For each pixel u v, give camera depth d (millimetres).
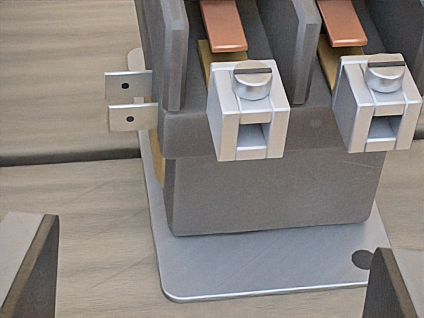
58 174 220
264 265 204
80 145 228
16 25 258
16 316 108
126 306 196
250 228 208
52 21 260
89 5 266
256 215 205
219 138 165
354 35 186
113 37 257
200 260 203
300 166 197
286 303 199
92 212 213
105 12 264
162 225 210
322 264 205
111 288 199
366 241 210
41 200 215
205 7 189
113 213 213
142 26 204
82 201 215
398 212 219
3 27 257
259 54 191
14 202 214
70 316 193
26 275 115
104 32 258
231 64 169
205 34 195
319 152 195
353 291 202
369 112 166
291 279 201
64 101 238
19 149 226
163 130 181
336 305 199
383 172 228
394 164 230
